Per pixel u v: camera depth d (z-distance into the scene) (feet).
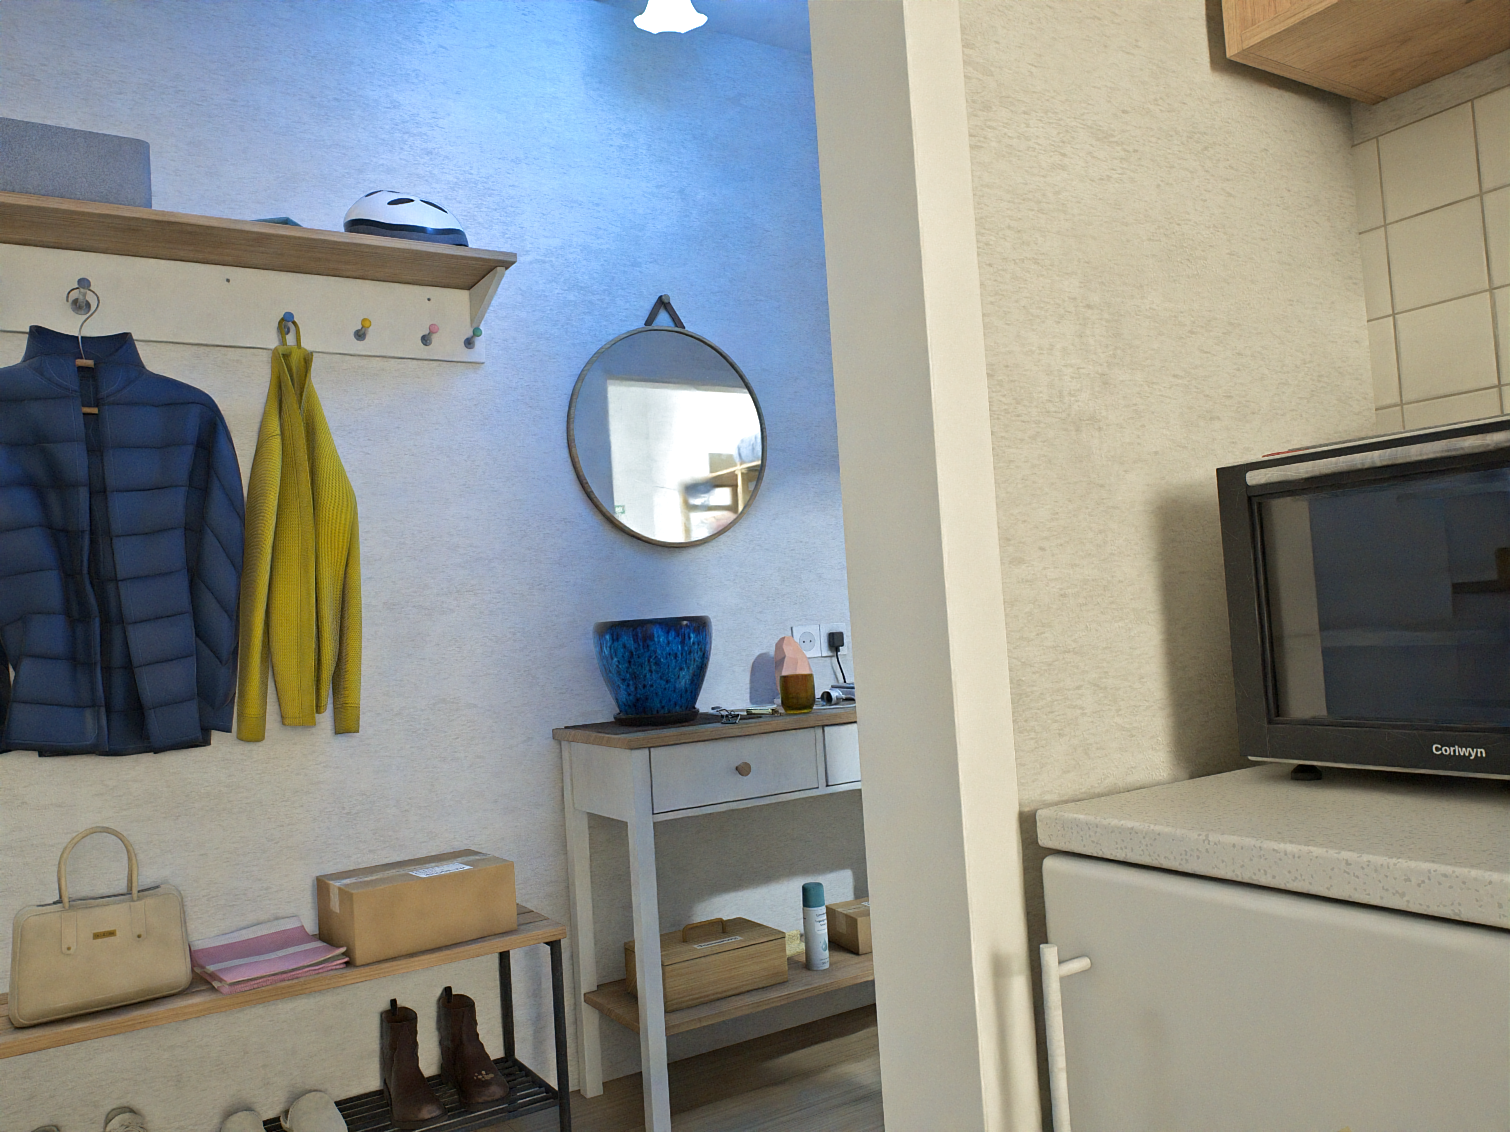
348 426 7.956
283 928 7.197
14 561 6.483
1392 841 2.361
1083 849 2.859
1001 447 3.241
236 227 6.926
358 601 7.458
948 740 3.036
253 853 7.436
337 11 8.133
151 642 6.812
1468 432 2.678
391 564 8.040
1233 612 3.209
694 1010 7.804
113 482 6.772
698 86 9.686
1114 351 3.523
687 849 9.090
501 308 8.612
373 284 8.059
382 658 7.959
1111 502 3.464
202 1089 7.181
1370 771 3.248
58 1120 6.775
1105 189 3.558
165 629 6.847
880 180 3.209
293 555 7.262
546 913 8.441
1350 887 2.284
